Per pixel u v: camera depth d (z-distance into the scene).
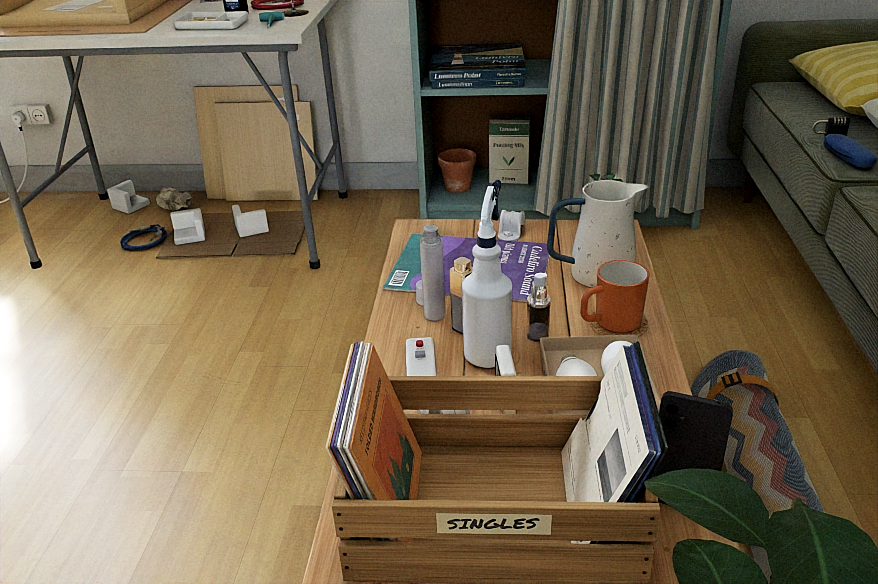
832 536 0.499
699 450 0.919
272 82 2.709
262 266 2.433
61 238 2.647
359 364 0.936
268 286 2.331
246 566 1.477
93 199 2.903
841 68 2.123
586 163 2.423
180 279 2.385
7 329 2.190
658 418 0.835
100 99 2.785
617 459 0.867
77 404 1.901
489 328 1.182
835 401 1.803
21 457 1.751
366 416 0.884
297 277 2.368
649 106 2.270
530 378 1.007
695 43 2.194
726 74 2.589
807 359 1.937
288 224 2.649
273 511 1.589
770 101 2.256
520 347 1.269
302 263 2.439
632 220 1.370
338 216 2.704
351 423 0.846
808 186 1.923
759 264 2.327
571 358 1.161
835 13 2.467
